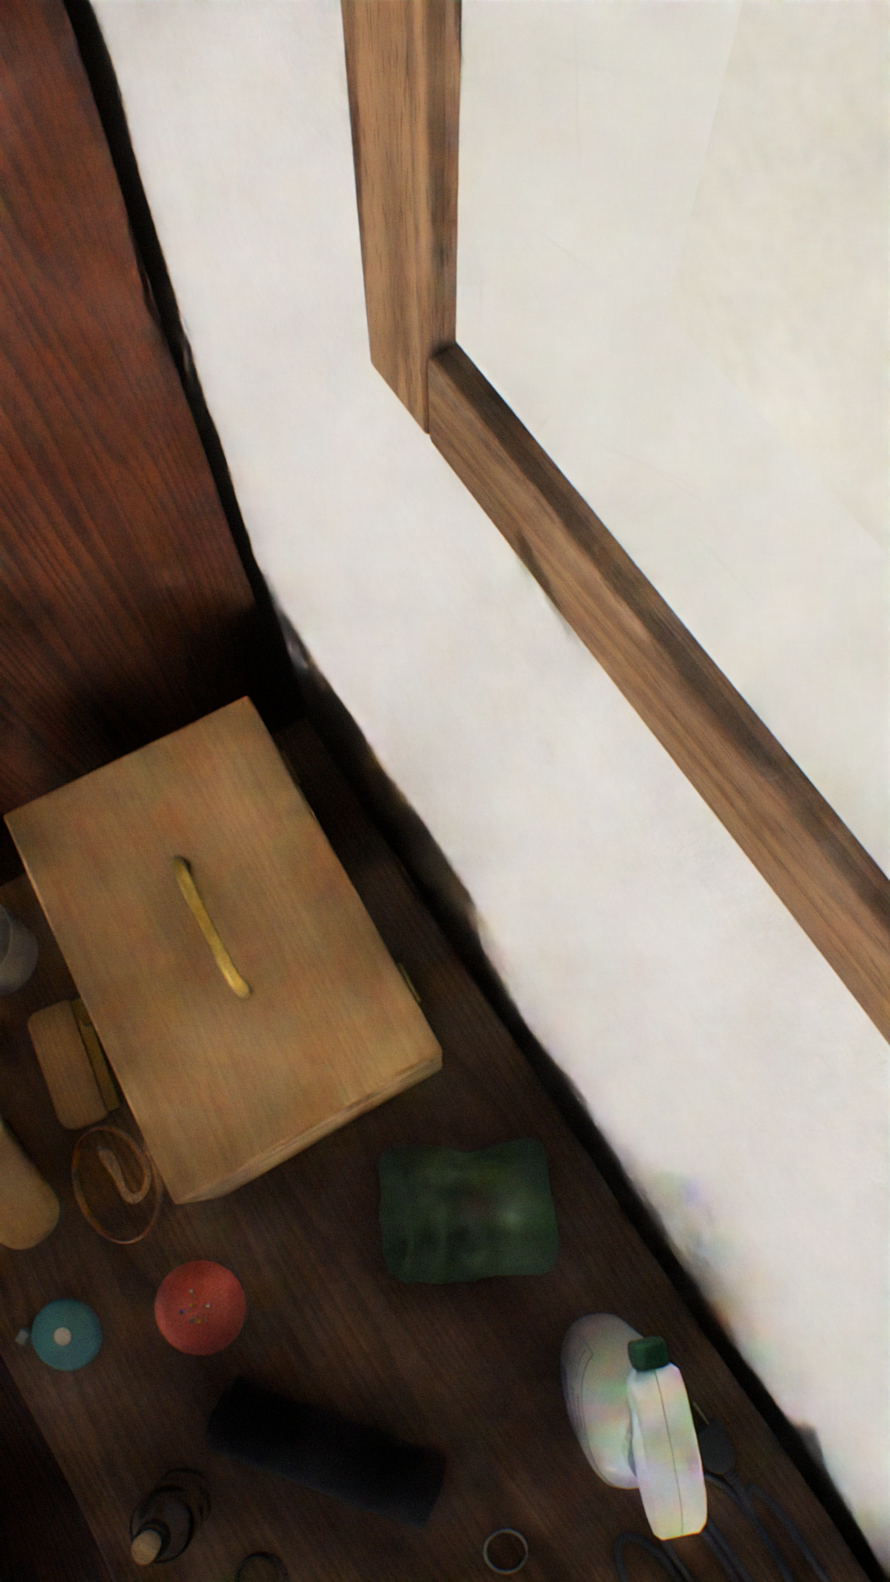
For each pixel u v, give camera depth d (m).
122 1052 0.604
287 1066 0.603
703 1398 0.655
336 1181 0.700
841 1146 0.290
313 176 0.255
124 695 0.726
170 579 0.645
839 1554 0.620
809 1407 0.551
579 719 0.295
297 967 0.623
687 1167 0.497
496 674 0.344
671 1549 0.616
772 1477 0.636
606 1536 0.623
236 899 0.637
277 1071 0.602
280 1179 0.700
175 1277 0.642
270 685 0.836
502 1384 0.657
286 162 0.265
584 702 0.285
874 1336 0.360
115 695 0.719
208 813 0.656
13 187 0.371
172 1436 0.640
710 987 0.320
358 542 0.418
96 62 0.378
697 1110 0.419
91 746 0.758
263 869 0.644
